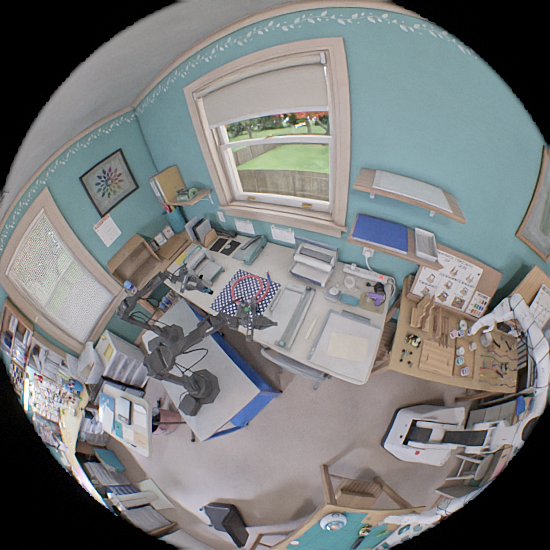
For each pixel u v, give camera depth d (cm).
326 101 54.2
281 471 87.7
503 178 27.0
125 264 142.8
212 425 65.4
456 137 33.8
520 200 23.8
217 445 105.5
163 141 107.6
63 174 48.6
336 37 21.7
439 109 29.6
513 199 27.6
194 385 69.5
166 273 84.7
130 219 137.6
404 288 98.7
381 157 62.8
